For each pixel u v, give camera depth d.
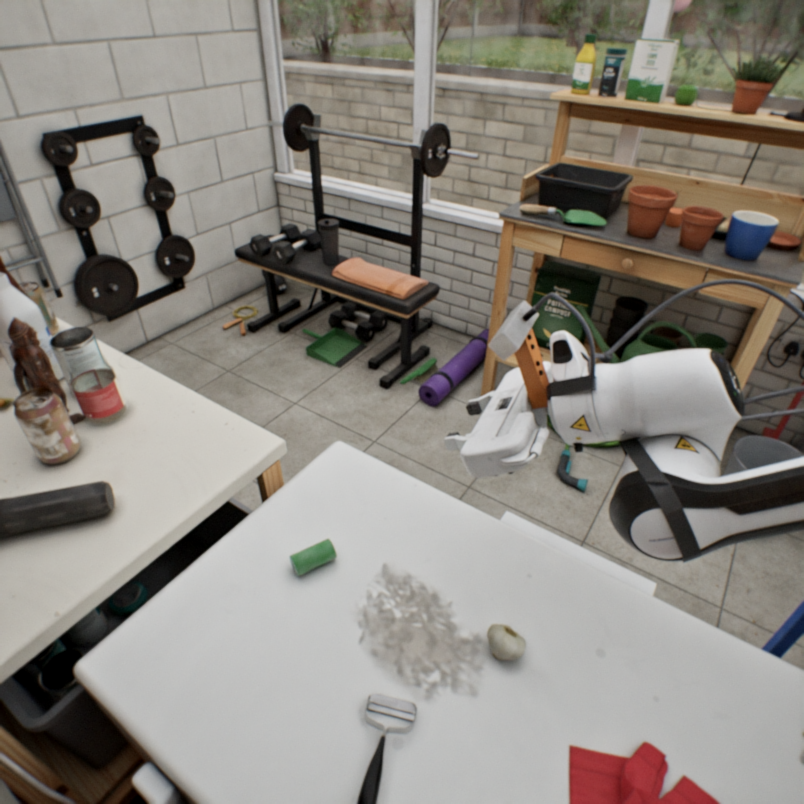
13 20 1.859
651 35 1.812
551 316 2.264
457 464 2.125
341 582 0.738
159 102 2.411
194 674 0.634
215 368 2.639
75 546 0.718
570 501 1.977
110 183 2.362
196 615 0.695
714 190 1.867
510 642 0.630
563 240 1.889
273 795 0.538
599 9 3.609
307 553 0.738
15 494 0.790
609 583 0.740
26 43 1.917
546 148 3.645
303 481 0.888
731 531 0.481
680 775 0.554
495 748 0.575
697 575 1.727
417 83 2.380
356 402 2.435
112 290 2.462
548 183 1.910
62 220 2.250
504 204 4.028
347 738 0.582
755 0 3.104
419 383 2.557
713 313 2.138
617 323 2.204
